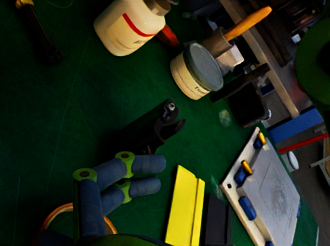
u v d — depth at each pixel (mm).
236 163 559
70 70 368
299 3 1132
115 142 355
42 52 330
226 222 451
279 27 908
